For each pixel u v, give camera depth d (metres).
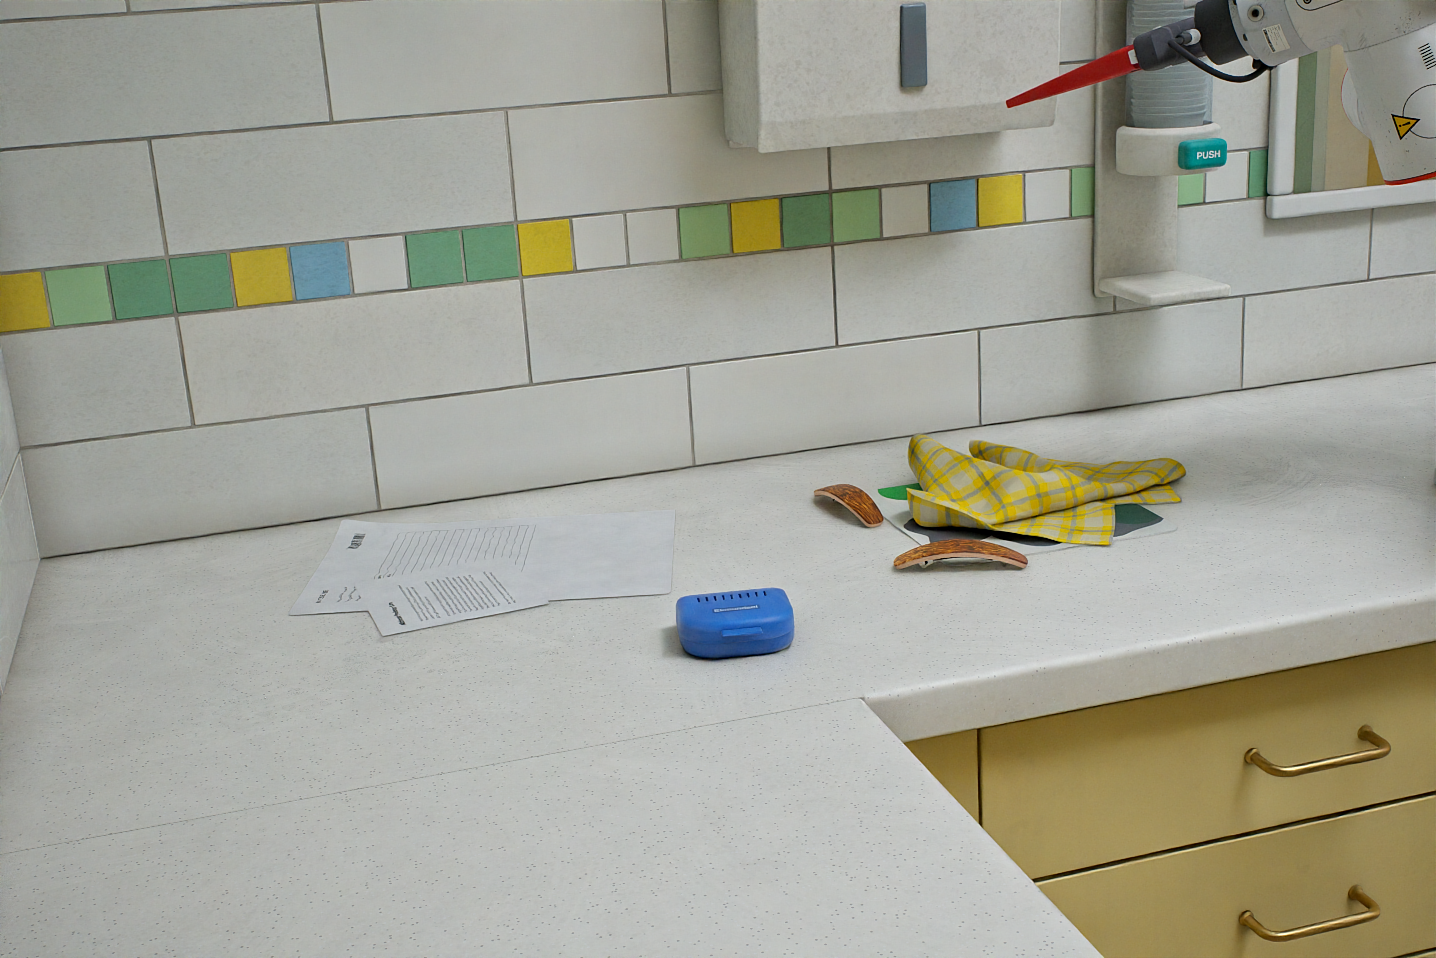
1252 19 1.218
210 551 1.461
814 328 1.614
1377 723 1.255
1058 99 1.624
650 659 1.177
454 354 1.521
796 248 1.589
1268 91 1.687
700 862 0.908
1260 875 1.262
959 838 0.916
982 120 1.496
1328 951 1.302
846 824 0.938
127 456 1.462
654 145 1.522
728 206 1.559
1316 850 1.271
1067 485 1.412
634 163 1.522
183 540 1.495
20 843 0.973
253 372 1.474
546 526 1.471
